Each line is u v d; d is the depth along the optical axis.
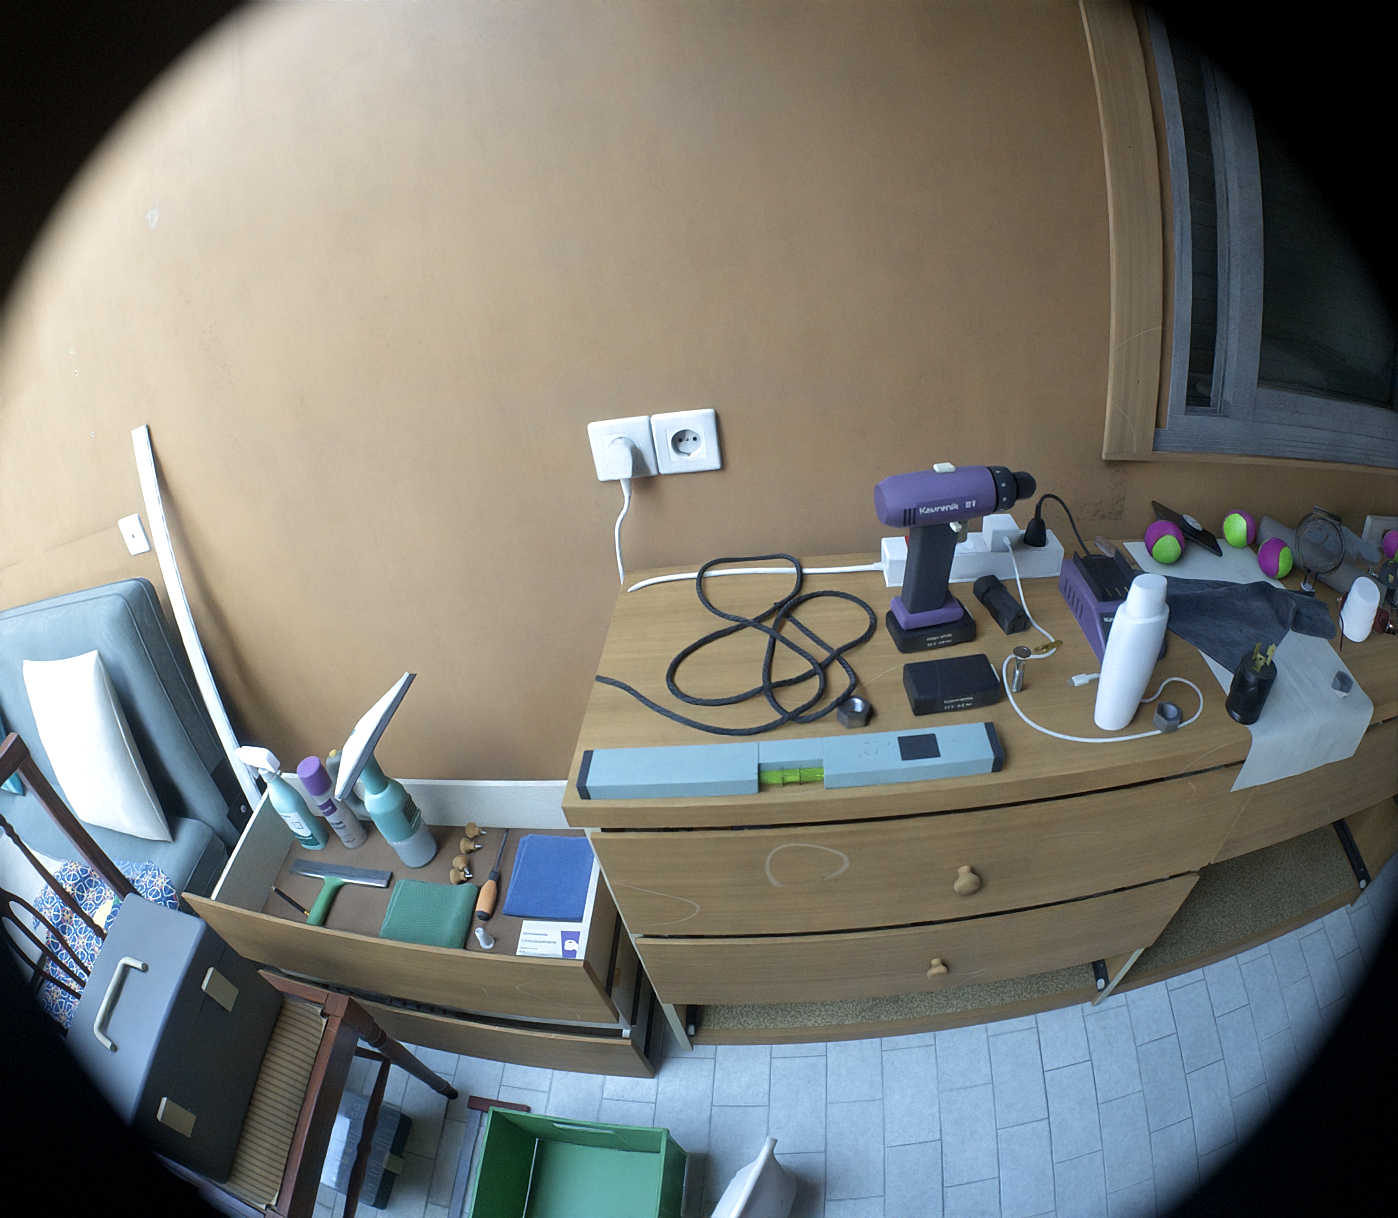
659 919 0.768
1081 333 0.762
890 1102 0.946
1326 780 0.595
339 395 0.890
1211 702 0.608
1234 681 0.577
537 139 0.681
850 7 0.550
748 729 0.695
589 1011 0.876
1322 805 0.625
